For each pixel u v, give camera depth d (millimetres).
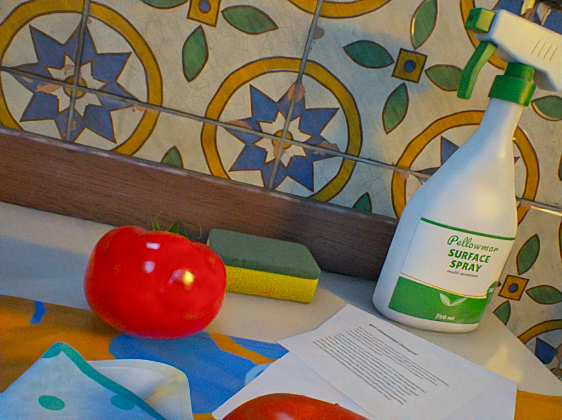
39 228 423
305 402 198
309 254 445
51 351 228
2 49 434
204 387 279
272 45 452
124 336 305
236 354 318
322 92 469
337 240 492
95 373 232
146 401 253
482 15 363
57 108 454
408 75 471
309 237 489
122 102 457
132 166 452
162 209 467
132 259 267
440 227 398
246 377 298
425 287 413
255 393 285
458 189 398
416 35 460
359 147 489
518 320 568
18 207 453
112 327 282
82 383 224
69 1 427
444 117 486
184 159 478
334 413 196
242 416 188
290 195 481
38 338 281
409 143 492
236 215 475
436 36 461
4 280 331
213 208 471
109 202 461
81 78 447
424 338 416
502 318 566
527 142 501
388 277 427
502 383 374
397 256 420
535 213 527
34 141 438
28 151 440
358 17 450
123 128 464
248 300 397
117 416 210
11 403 193
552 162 511
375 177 500
